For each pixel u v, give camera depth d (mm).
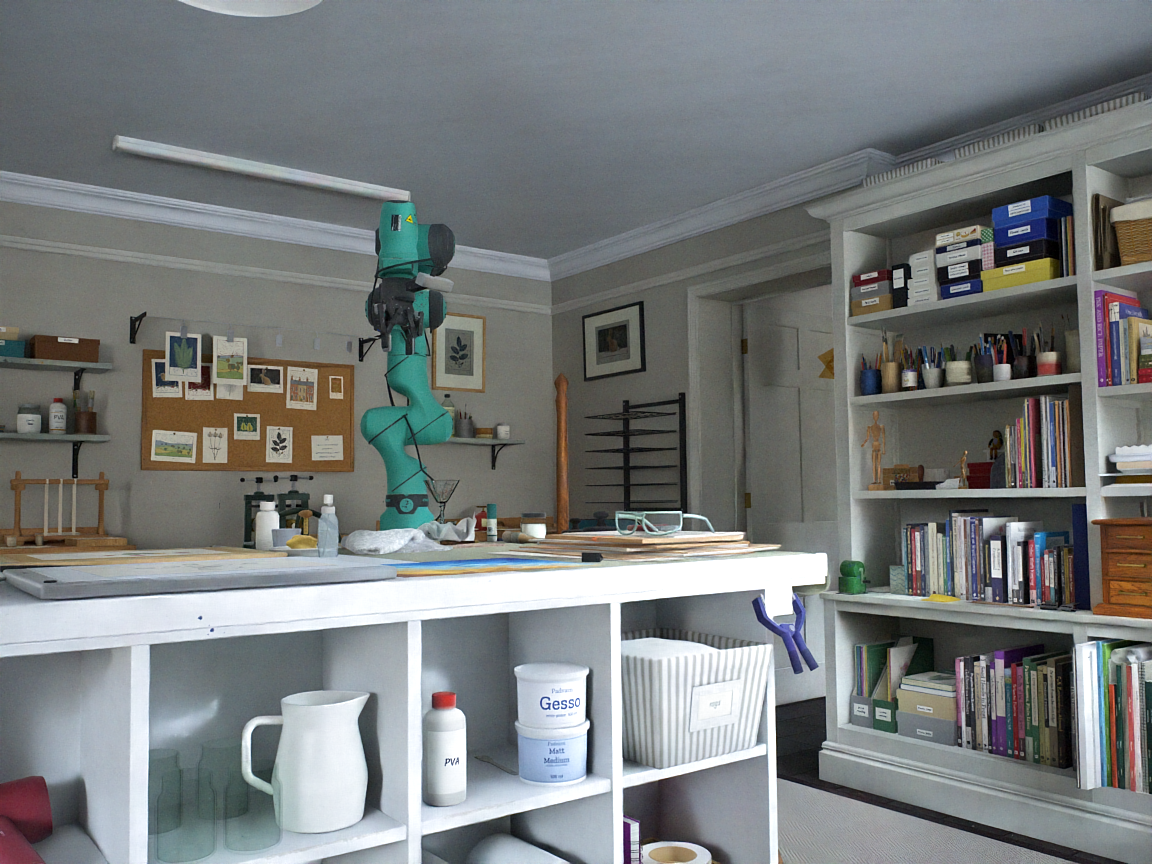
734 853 1789
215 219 4558
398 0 2676
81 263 4244
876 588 3697
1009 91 3321
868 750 3483
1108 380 2958
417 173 4101
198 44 2917
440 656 1686
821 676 5071
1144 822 2727
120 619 1117
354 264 5006
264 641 1507
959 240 3379
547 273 5681
